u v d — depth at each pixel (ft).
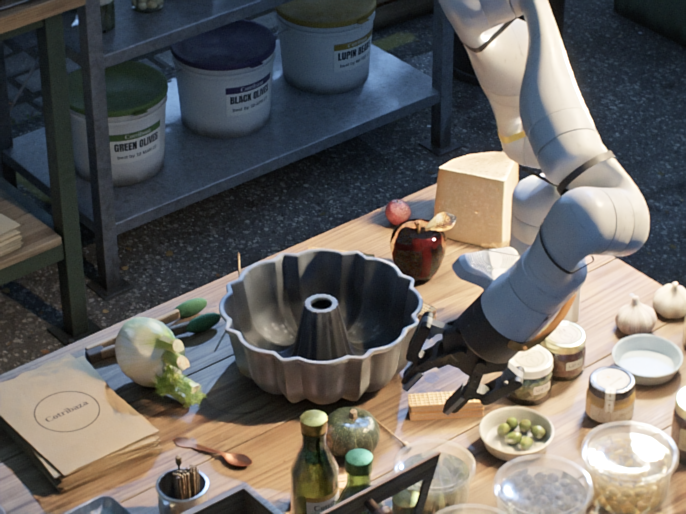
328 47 15.180
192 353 8.796
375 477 8.090
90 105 13.341
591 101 16.407
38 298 14.101
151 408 8.471
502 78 7.644
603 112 16.255
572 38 17.339
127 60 14.576
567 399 8.504
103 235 13.887
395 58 15.926
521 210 8.595
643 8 17.436
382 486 6.216
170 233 14.790
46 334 13.740
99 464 8.045
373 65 15.830
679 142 15.853
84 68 13.224
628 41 17.294
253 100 14.777
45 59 12.519
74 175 13.044
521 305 6.974
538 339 7.076
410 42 17.282
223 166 14.561
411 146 15.814
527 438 8.172
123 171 14.266
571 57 17.046
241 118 14.811
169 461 8.177
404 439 8.290
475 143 15.848
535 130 6.900
